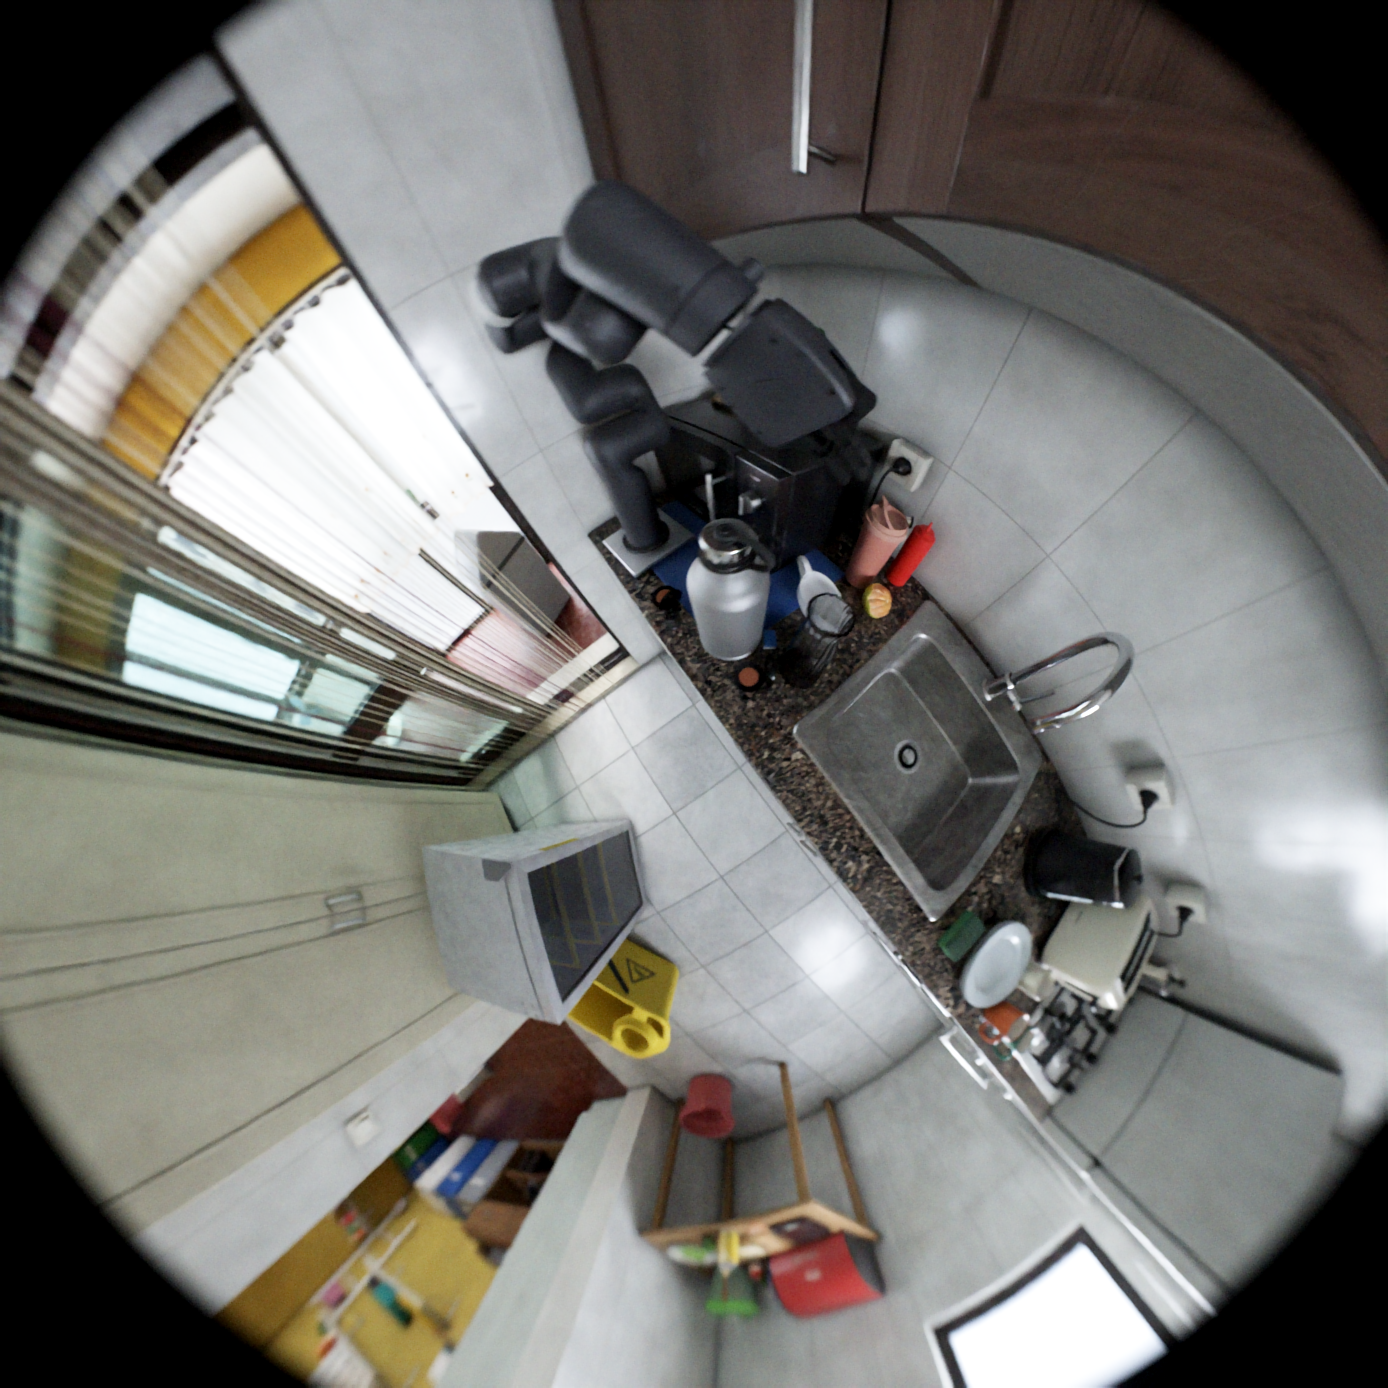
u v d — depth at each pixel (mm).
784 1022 790
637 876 1131
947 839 456
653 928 1069
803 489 396
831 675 515
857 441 178
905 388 283
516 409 338
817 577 536
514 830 1283
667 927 1069
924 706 631
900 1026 653
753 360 122
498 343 183
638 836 1252
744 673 528
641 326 131
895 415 341
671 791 1319
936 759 581
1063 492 172
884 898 358
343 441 369
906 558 492
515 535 1164
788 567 607
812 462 365
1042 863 270
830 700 495
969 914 293
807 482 386
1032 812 347
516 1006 326
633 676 1543
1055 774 360
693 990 917
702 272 67
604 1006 708
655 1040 531
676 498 697
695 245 53
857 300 200
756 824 1230
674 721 1439
